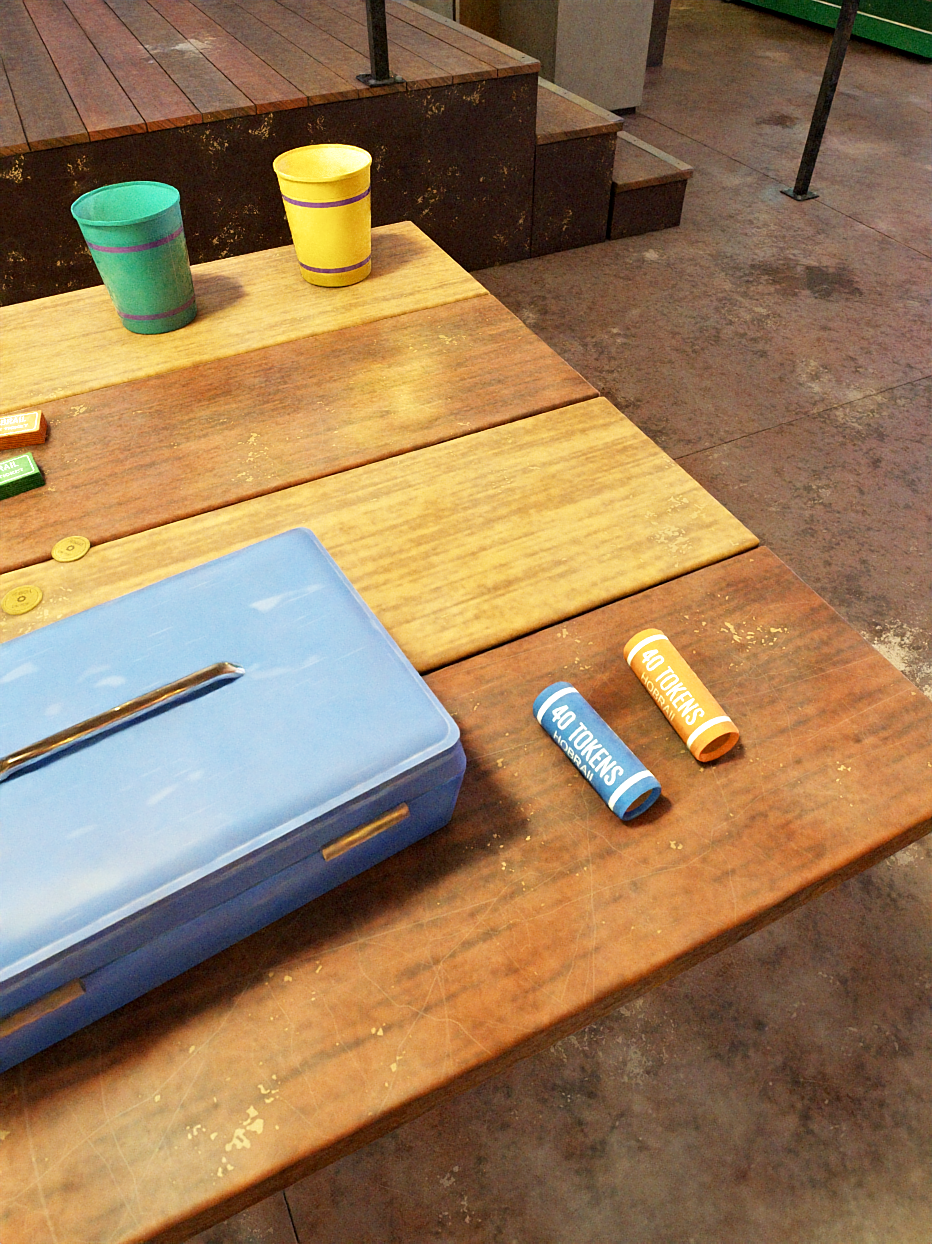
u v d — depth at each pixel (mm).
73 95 2004
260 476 586
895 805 403
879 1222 891
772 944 1105
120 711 335
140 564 526
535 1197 913
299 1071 325
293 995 345
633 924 365
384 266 815
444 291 777
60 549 534
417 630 485
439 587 509
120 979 317
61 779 323
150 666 362
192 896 305
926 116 3531
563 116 2390
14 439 608
